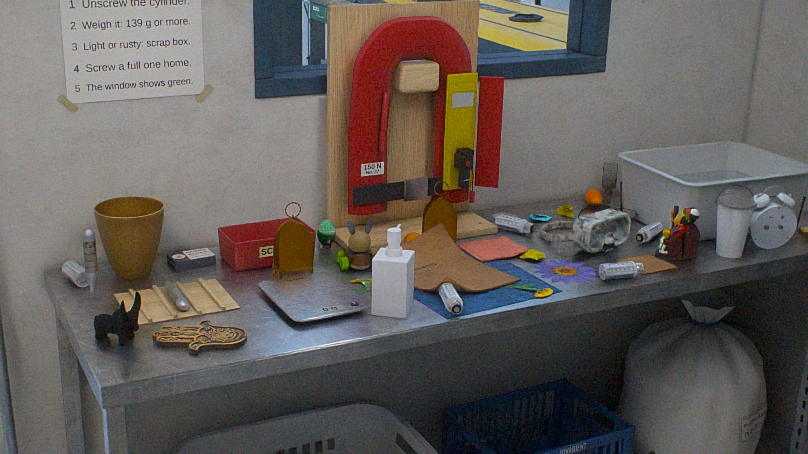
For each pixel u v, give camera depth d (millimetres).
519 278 2374
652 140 3038
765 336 3228
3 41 2164
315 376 2761
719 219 2526
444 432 2791
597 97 2901
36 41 2194
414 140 2632
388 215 2665
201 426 2652
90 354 1961
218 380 1945
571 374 3176
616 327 3201
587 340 3163
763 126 3128
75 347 2050
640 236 2595
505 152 2817
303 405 2772
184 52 2339
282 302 2168
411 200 2587
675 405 2822
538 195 2912
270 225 2494
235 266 2362
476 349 2979
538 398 3144
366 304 2170
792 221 2581
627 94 2945
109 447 1922
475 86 2573
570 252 2544
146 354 1967
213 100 2406
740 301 3305
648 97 2983
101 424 2526
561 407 2991
